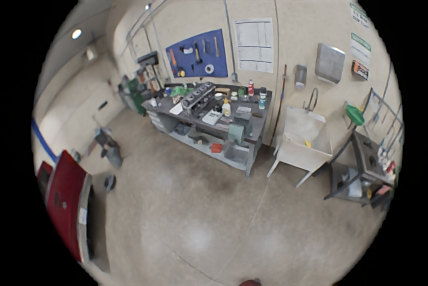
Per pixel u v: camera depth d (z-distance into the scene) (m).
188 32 1.157
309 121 0.981
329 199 0.841
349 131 0.695
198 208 1.289
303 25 0.480
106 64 3.204
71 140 2.044
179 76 1.858
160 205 1.340
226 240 0.936
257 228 0.976
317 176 1.176
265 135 1.722
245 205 1.228
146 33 1.398
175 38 1.313
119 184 1.621
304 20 0.434
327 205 0.800
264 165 1.580
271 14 0.583
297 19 0.473
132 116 3.858
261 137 1.675
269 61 0.970
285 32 0.650
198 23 1.001
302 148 0.758
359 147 0.448
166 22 1.122
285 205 1.081
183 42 1.294
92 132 3.488
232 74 1.293
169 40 1.384
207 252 0.836
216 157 1.590
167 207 1.318
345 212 0.520
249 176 1.505
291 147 0.831
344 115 0.682
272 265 0.547
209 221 1.145
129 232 0.927
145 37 1.523
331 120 0.858
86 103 2.785
